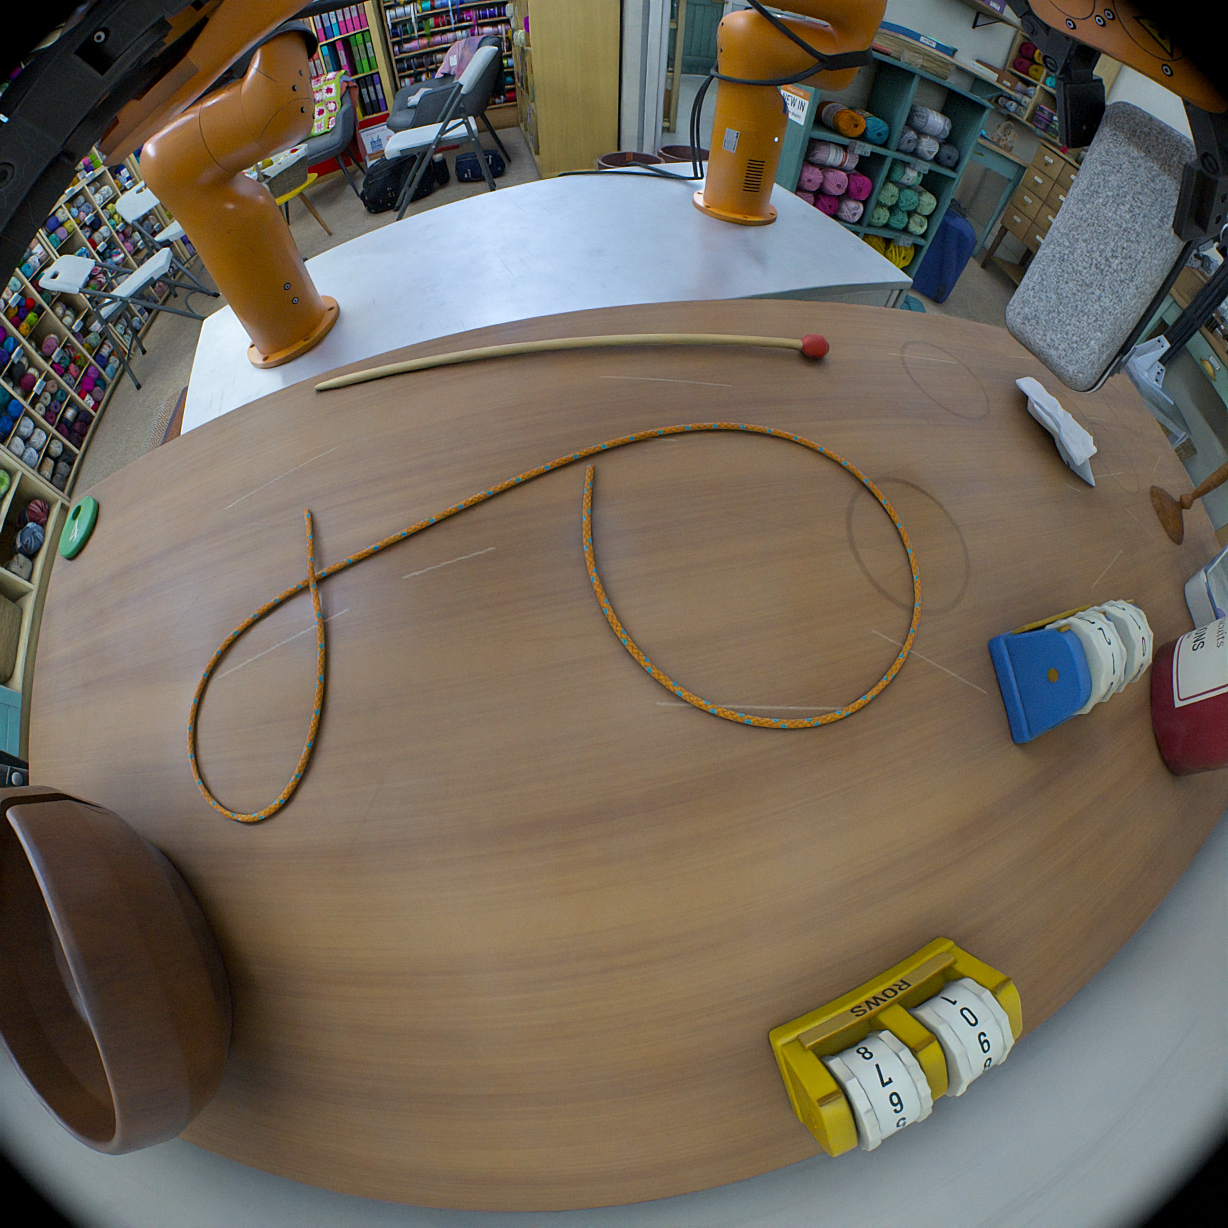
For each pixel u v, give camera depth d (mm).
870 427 223
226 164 192
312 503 206
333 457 215
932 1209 55
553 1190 104
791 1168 114
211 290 1624
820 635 185
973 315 1500
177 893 120
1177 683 148
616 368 231
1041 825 154
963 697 176
